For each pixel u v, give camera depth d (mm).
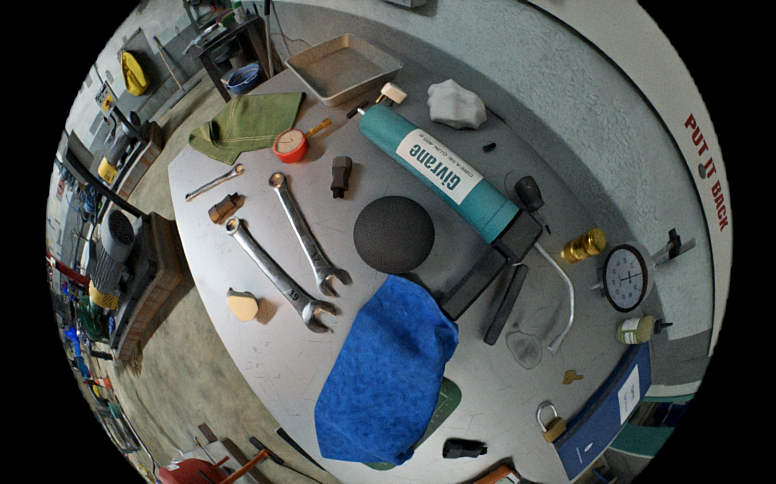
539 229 280
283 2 607
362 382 263
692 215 106
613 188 271
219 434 923
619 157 228
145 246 972
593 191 318
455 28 316
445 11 294
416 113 405
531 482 198
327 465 242
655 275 232
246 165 387
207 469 515
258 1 721
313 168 377
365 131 350
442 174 304
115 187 1247
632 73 107
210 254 341
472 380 281
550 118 312
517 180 362
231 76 1470
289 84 450
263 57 1194
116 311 831
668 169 137
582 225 337
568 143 311
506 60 297
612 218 303
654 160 161
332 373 283
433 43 388
